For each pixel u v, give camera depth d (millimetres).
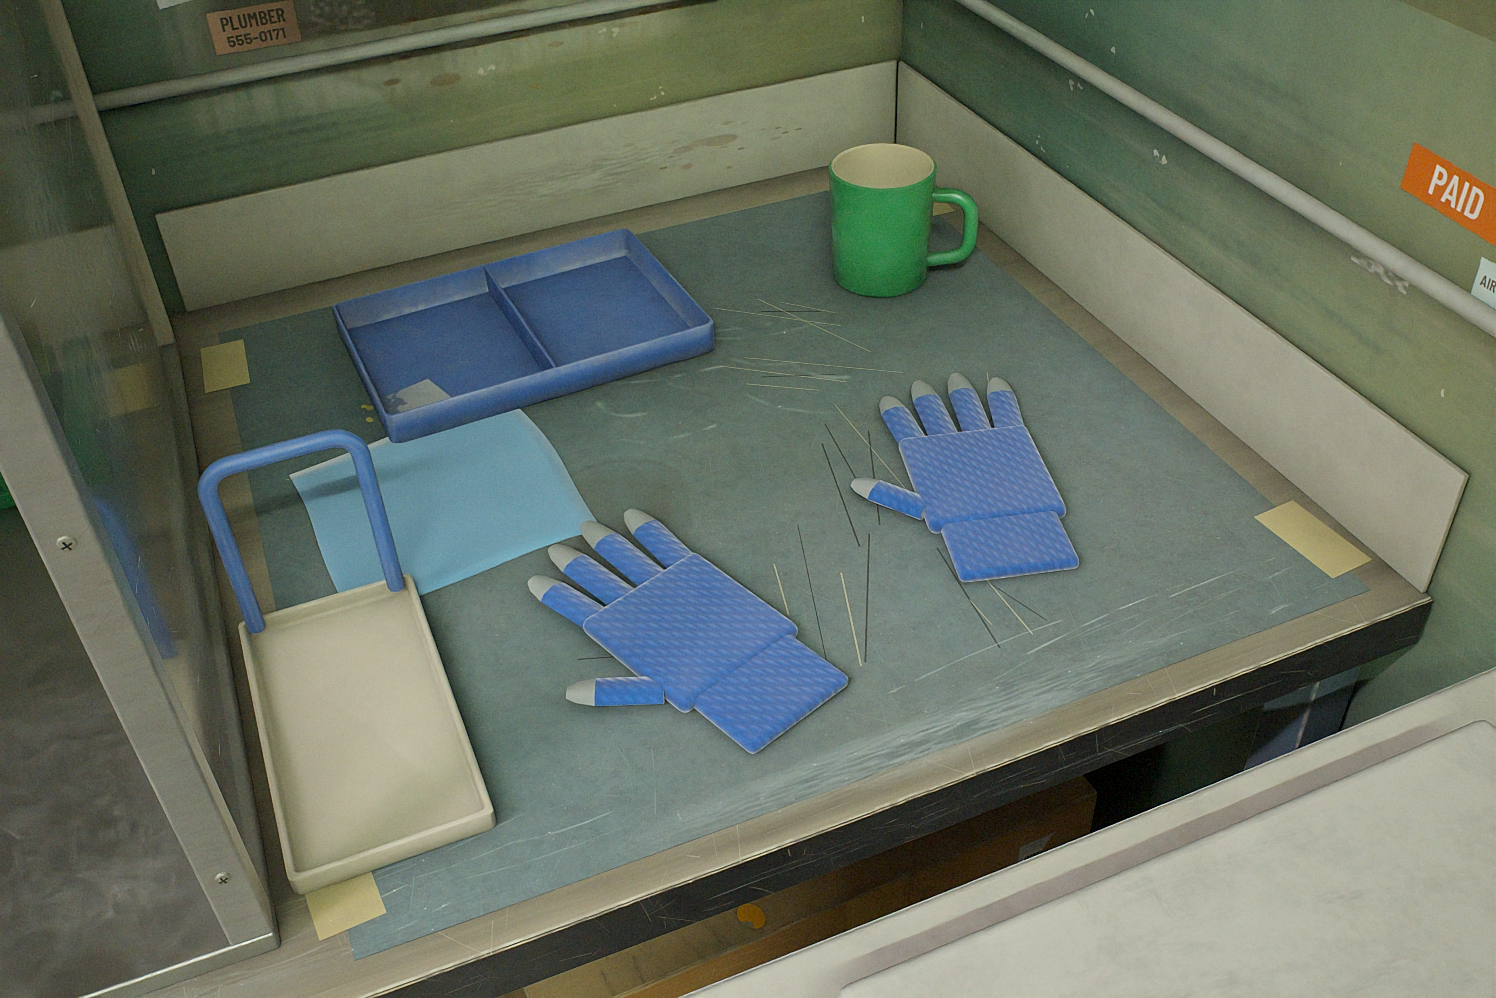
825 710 723
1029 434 889
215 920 621
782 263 1091
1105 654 746
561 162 1123
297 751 709
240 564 734
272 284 1086
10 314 423
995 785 700
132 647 497
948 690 730
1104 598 780
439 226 1113
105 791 683
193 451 909
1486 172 659
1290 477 853
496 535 843
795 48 1152
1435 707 629
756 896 674
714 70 1135
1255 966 481
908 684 735
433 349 1007
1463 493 730
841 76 1178
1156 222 920
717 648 746
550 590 788
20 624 781
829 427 918
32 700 733
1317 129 757
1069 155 994
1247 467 868
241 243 1056
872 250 1016
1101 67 928
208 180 1024
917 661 748
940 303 1035
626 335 1010
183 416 938
